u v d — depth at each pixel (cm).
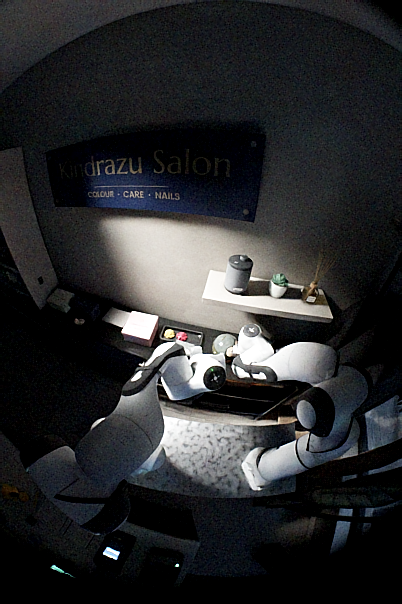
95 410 133.4
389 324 43.2
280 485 38.5
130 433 22.2
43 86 57.6
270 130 53.0
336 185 54.3
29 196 100.0
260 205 69.8
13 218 91.6
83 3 18.3
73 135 72.7
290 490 34.8
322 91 37.0
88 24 32.3
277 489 37.2
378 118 31.7
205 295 78.3
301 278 80.5
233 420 129.9
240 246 82.1
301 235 70.2
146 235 93.5
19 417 105.6
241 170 61.7
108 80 54.3
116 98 59.1
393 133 31.2
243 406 131.6
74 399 138.6
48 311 120.9
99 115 64.8
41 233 119.5
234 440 62.5
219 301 76.1
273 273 84.0
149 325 105.9
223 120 56.0
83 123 68.3
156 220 87.4
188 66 46.2
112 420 24.2
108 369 141.1
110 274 117.7
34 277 116.7
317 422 21.8
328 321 65.1
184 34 37.5
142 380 34.2
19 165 84.7
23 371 150.0
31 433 96.8
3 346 169.4
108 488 14.2
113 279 119.5
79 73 52.9
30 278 113.1
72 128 70.6
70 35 36.2
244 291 78.2
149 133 62.7
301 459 25.4
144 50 44.2
